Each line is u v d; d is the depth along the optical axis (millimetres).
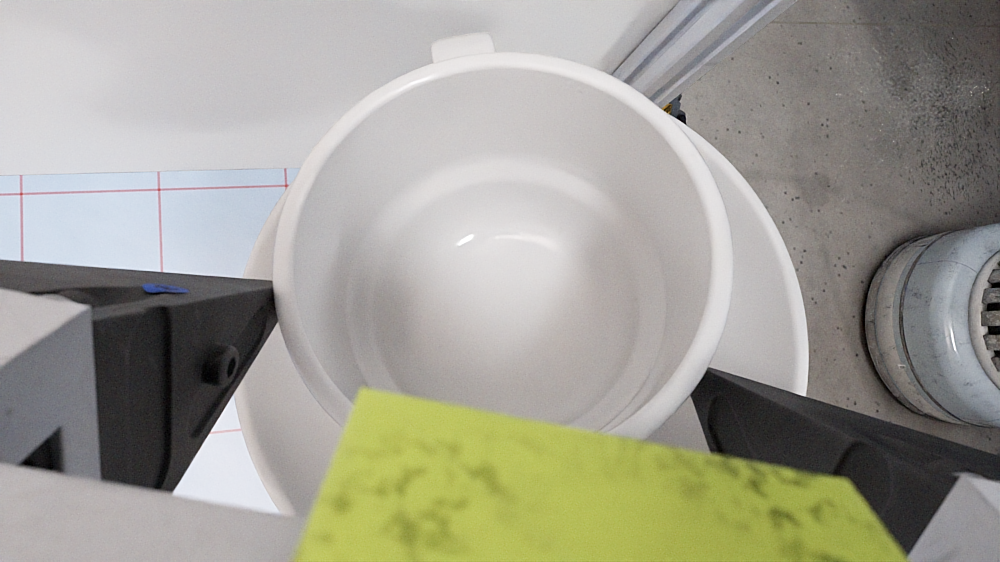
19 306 53
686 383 99
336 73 254
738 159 1493
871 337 1459
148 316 68
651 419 98
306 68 248
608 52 256
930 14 1657
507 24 226
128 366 65
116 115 278
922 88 1625
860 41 1602
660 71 234
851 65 1588
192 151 335
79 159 332
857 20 1608
